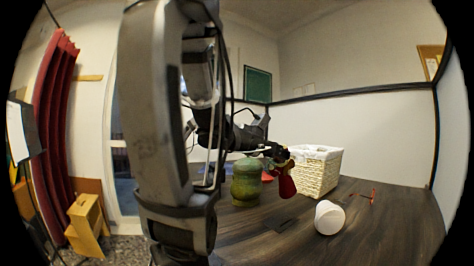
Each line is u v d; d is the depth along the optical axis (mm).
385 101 532
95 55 856
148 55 76
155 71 81
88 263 309
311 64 1596
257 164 498
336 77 1309
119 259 575
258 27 1867
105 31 860
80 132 842
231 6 1452
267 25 1832
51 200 331
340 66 1244
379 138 577
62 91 581
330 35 1277
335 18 1147
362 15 817
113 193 1045
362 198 427
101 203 867
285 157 381
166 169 103
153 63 78
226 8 1492
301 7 1308
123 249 711
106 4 745
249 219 402
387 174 504
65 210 481
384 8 518
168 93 96
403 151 422
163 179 106
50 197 329
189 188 137
